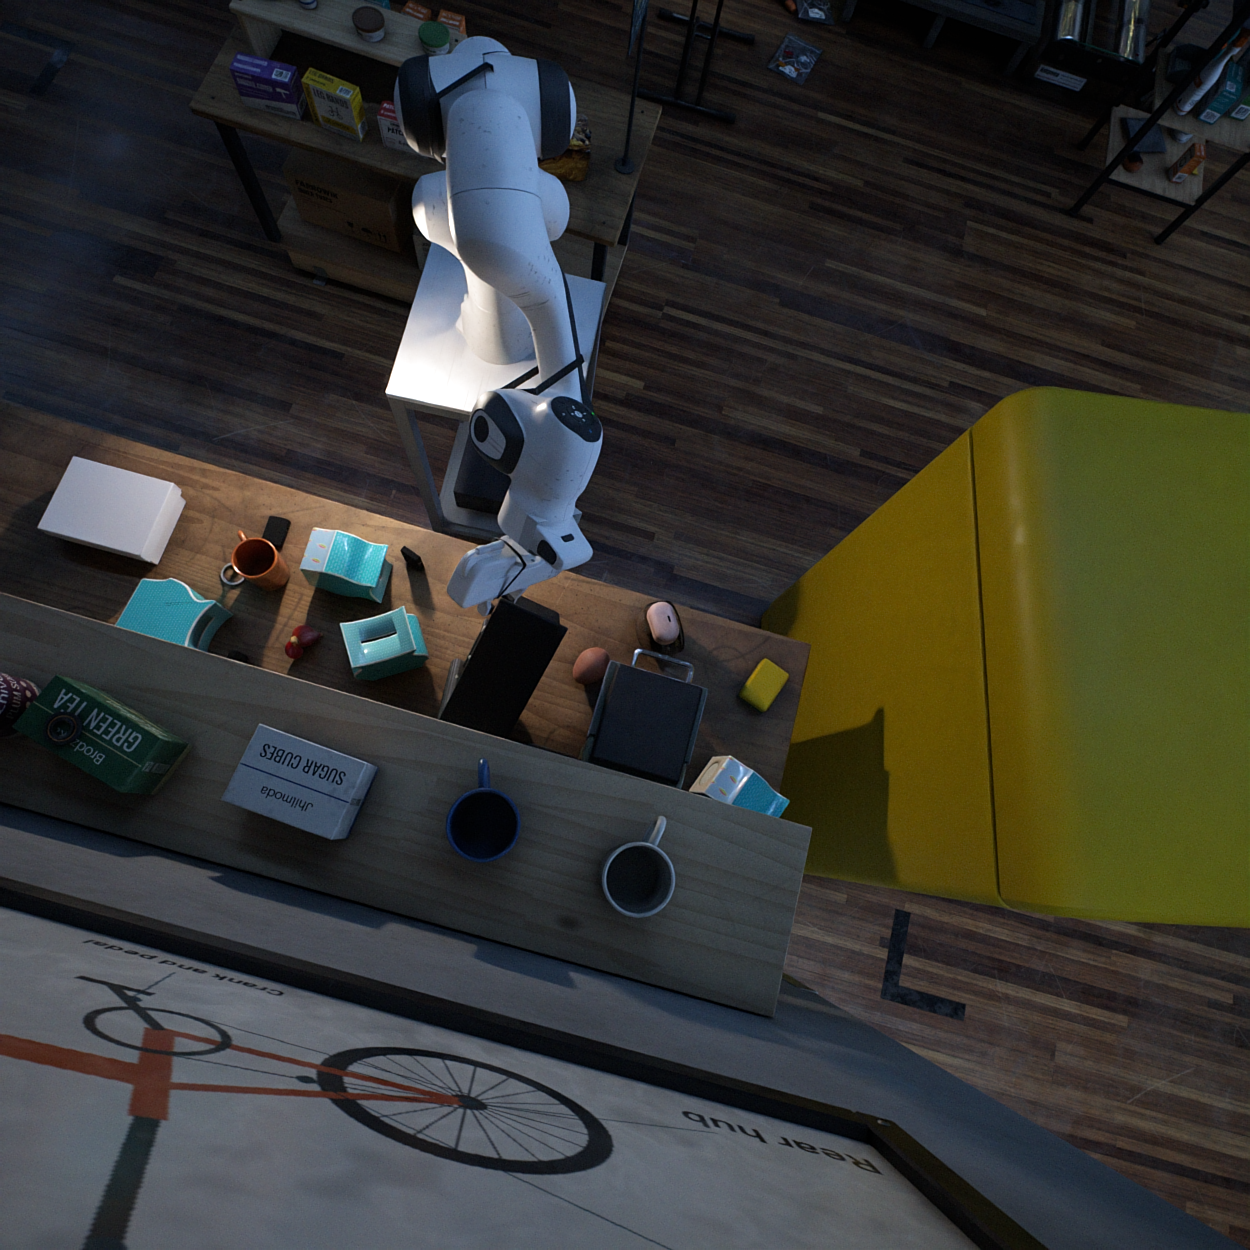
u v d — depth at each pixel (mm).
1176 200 2825
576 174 1992
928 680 1349
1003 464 1189
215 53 2751
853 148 2957
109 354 2415
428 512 2076
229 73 1987
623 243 2547
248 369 2452
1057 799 1020
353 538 1284
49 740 745
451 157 842
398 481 2409
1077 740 1028
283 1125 264
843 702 1707
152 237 2536
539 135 916
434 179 1188
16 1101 232
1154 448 1164
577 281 1620
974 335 2791
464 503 2142
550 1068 411
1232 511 1153
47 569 1341
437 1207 239
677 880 853
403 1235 219
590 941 827
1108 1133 2132
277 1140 253
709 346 2658
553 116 902
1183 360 2864
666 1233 264
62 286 2457
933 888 1269
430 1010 432
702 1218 283
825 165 2920
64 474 1318
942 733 1285
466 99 822
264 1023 357
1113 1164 2112
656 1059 456
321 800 769
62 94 2640
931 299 2812
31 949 368
